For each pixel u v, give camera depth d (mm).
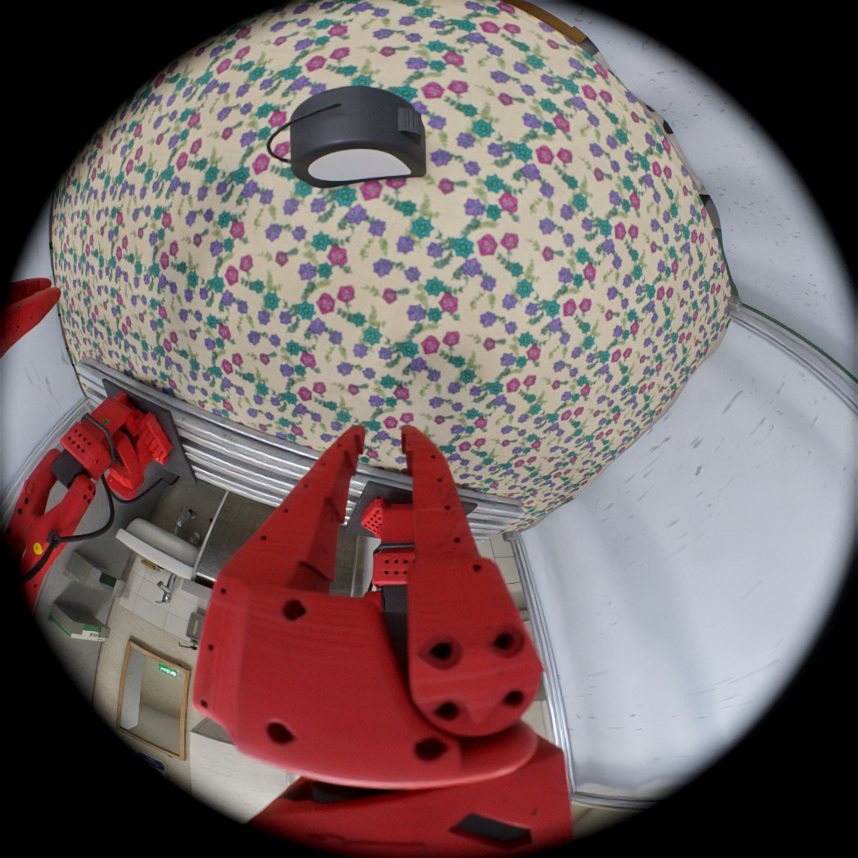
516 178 99
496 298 160
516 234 127
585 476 341
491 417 237
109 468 99
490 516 325
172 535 513
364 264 137
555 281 150
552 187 101
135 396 131
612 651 181
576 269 142
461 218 120
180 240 85
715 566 119
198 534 783
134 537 369
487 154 88
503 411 233
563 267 142
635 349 190
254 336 157
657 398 239
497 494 340
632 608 201
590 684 171
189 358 154
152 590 427
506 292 157
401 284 149
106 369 117
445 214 118
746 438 125
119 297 85
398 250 133
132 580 373
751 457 115
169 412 154
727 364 164
